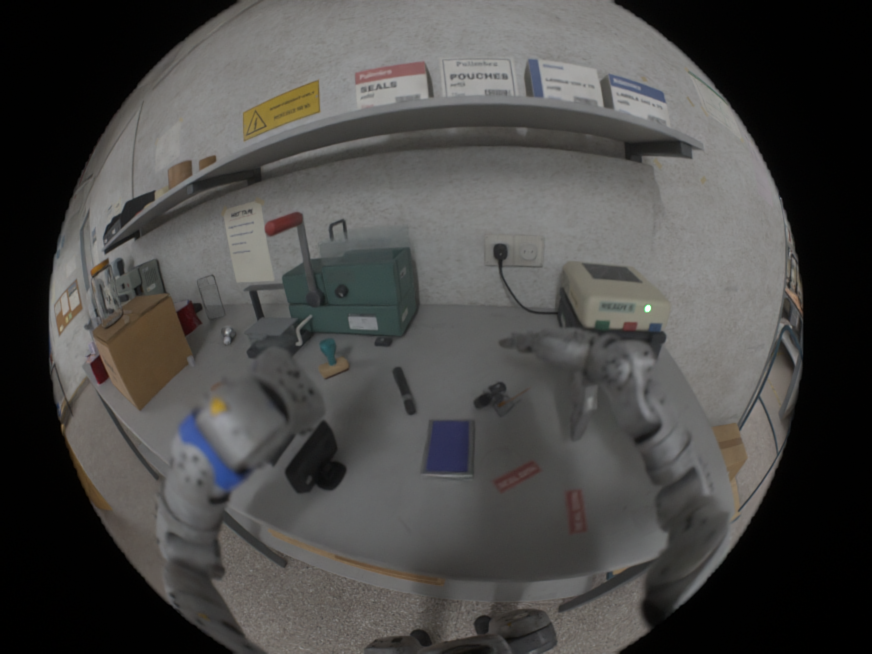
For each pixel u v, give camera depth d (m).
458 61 0.391
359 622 0.675
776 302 0.541
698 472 0.177
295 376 0.261
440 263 0.811
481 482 0.369
